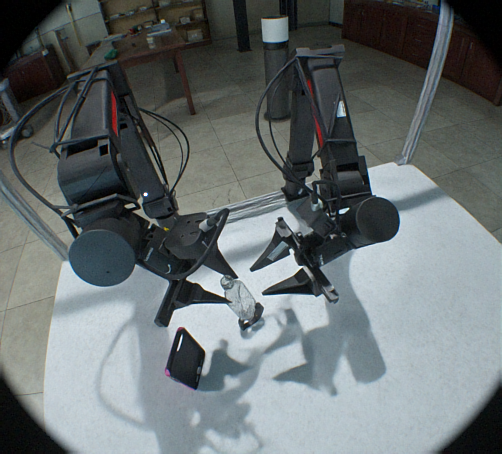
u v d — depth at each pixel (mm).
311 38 5324
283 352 517
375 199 335
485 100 2847
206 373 501
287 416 438
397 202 769
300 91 494
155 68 4754
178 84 3885
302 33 5762
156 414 454
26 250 1787
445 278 586
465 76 2992
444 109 2683
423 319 528
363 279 610
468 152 2108
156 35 3009
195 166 2289
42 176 2488
